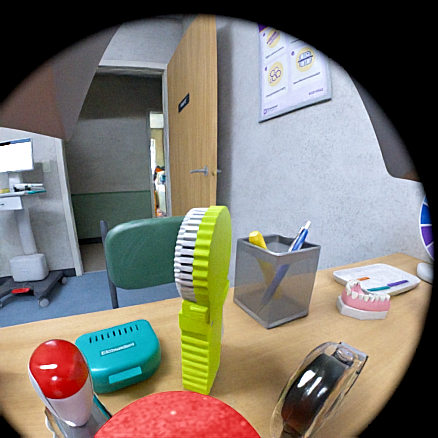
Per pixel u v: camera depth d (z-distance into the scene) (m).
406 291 0.329
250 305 0.307
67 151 3.012
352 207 0.674
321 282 0.380
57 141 1.818
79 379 0.083
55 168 1.896
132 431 0.053
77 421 0.088
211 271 0.136
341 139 0.665
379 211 0.588
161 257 0.716
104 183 3.333
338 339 0.236
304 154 0.831
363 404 0.153
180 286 0.142
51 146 1.825
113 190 3.410
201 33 1.093
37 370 0.079
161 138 7.876
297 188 0.897
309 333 0.250
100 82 2.841
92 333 0.216
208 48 1.057
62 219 2.059
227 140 1.386
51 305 1.702
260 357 0.218
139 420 0.056
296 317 0.276
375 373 0.182
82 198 3.294
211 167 1.273
